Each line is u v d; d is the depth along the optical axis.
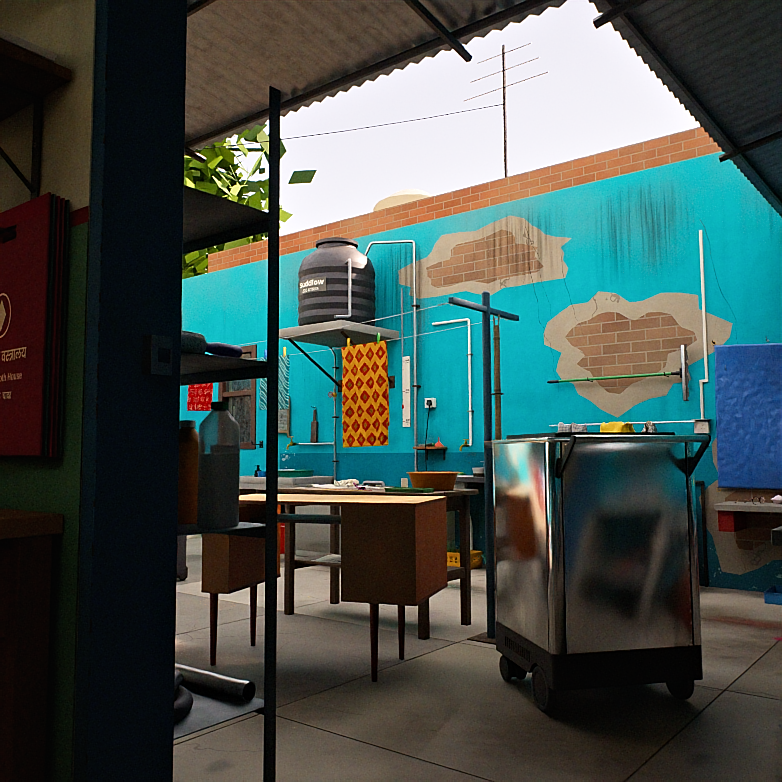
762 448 5.117
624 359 5.803
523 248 6.411
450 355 6.804
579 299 6.066
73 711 1.086
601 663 2.702
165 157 1.224
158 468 1.180
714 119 3.504
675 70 3.060
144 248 1.183
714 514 5.327
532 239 6.364
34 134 1.261
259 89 3.300
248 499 3.430
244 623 4.240
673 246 5.627
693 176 5.569
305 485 7.235
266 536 1.552
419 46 2.876
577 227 6.117
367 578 3.154
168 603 1.180
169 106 1.236
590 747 2.435
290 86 3.264
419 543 3.150
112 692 1.097
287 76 3.176
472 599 4.898
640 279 5.766
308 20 2.826
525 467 2.934
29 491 1.206
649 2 2.680
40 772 1.079
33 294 1.164
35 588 1.089
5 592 1.080
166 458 1.193
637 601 2.752
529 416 6.275
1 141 1.350
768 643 3.738
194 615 4.457
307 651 3.633
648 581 2.768
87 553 1.094
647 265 5.740
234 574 3.418
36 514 1.116
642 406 5.694
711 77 3.213
